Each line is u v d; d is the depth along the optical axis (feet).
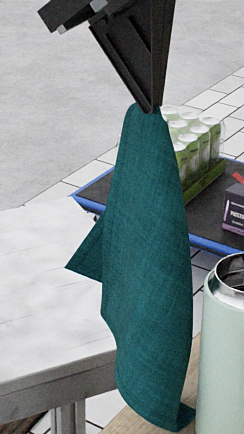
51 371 2.954
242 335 2.368
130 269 2.510
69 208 3.849
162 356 2.477
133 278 2.488
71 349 3.033
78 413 4.362
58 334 3.101
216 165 9.089
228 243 8.104
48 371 2.948
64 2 2.131
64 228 3.707
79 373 3.024
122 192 2.483
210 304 2.398
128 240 2.505
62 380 3.002
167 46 2.272
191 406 2.776
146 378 2.492
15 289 3.328
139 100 2.336
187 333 2.537
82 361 2.994
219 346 2.420
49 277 3.399
